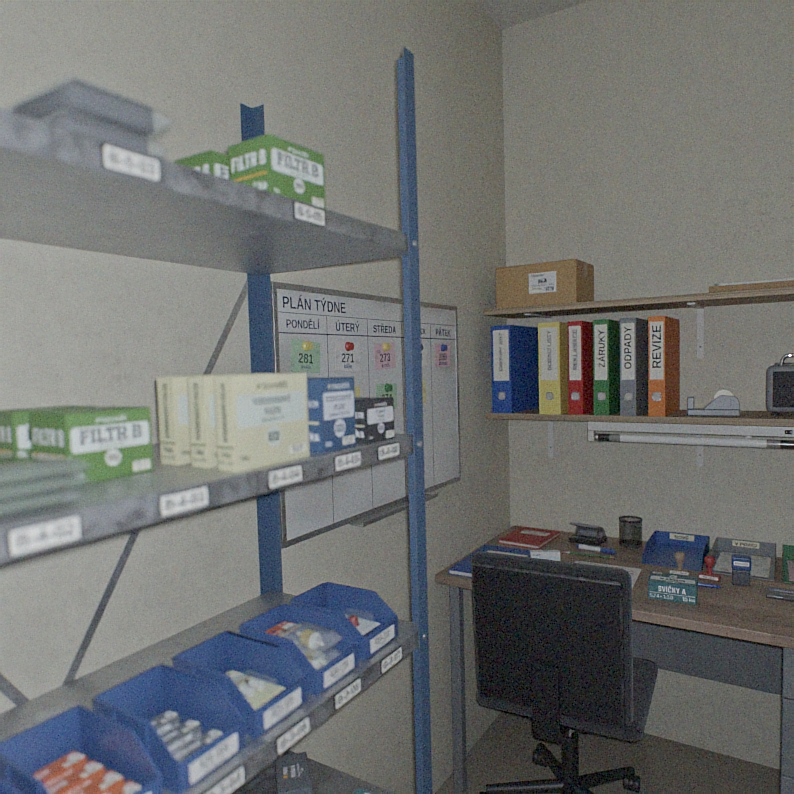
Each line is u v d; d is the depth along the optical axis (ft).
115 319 3.500
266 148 2.735
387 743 5.939
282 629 3.416
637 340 6.624
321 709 2.979
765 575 6.182
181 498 2.272
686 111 7.032
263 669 3.116
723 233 6.920
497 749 7.502
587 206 7.687
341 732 5.321
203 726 2.758
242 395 2.600
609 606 5.098
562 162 7.813
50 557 3.201
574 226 7.788
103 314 3.438
